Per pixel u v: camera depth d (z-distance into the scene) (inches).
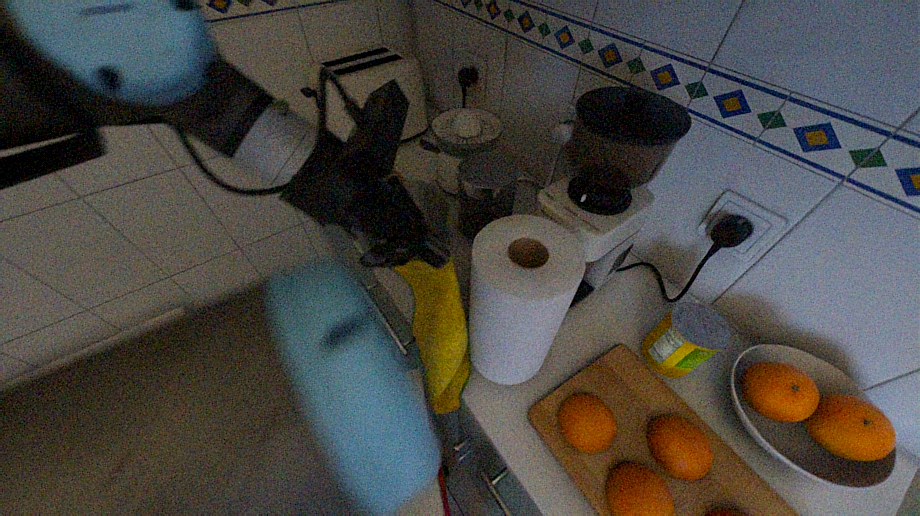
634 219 18.75
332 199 11.22
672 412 18.54
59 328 36.38
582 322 22.83
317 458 2.61
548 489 16.87
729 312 22.64
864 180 14.81
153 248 36.74
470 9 29.38
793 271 18.57
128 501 2.23
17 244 30.02
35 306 33.81
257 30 30.22
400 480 3.03
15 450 2.27
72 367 2.79
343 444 2.65
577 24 22.18
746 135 17.51
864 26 12.99
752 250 19.47
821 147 15.44
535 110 28.57
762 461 17.72
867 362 17.70
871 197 14.88
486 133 27.66
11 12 5.40
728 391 20.00
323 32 33.19
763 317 20.98
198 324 2.97
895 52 12.69
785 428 18.44
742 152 18.01
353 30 34.57
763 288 20.22
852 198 15.39
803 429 18.42
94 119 6.65
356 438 2.72
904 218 14.38
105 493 2.22
